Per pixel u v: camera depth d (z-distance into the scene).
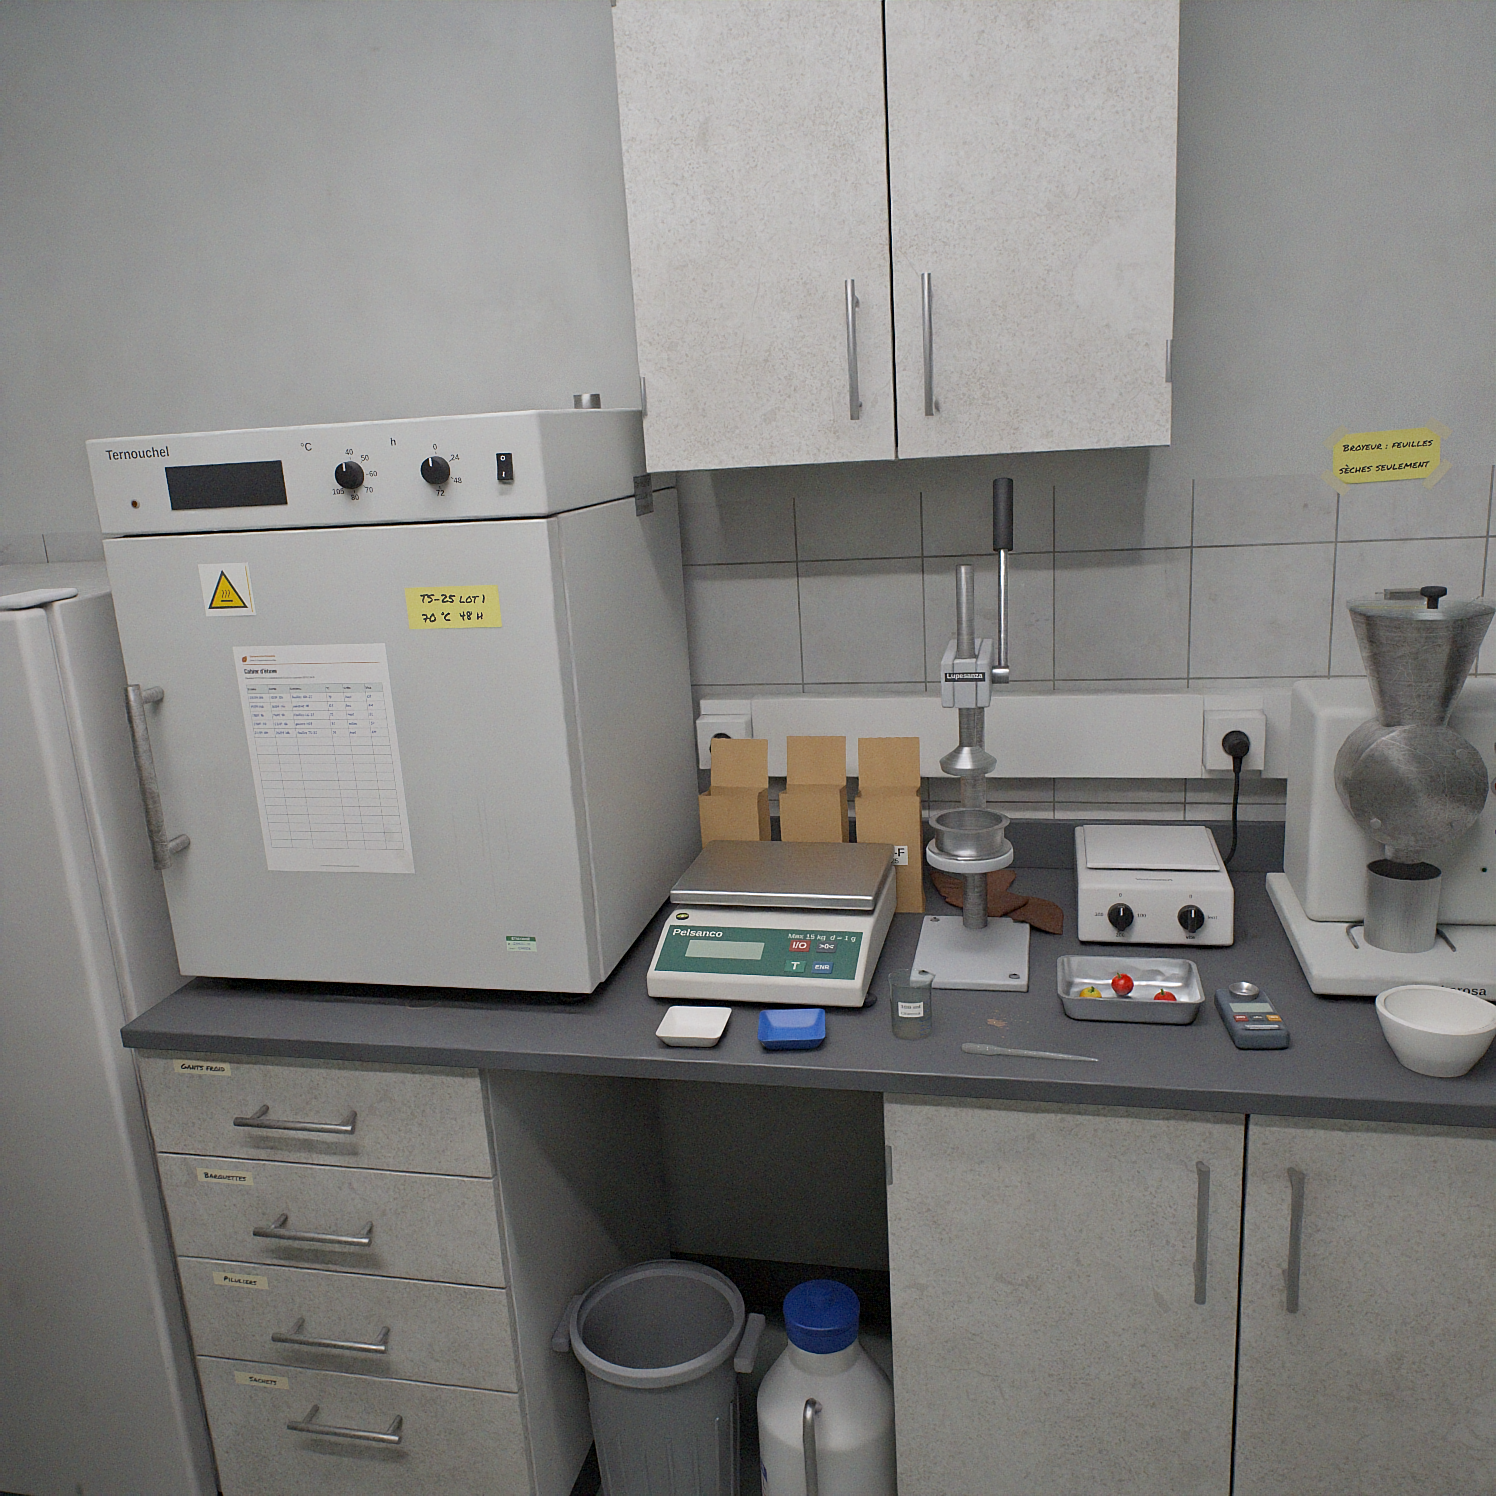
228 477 1.563
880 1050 1.516
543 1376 1.815
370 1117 1.670
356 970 1.704
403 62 2.006
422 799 1.617
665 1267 1.966
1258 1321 1.466
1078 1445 1.560
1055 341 1.594
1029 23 1.512
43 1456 2.015
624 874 1.756
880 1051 1.514
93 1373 1.944
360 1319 1.761
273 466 1.546
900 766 1.936
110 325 2.230
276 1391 1.830
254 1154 1.728
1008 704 2.003
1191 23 1.760
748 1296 2.450
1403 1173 1.385
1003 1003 1.615
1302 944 1.638
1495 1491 1.455
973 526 1.994
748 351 1.679
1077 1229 1.487
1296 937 1.664
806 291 1.644
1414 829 1.556
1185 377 1.874
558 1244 1.872
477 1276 1.698
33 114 2.163
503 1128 1.683
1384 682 1.531
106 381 2.259
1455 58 1.703
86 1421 1.974
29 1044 1.806
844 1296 1.787
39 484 2.341
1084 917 1.756
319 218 2.099
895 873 1.892
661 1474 1.789
